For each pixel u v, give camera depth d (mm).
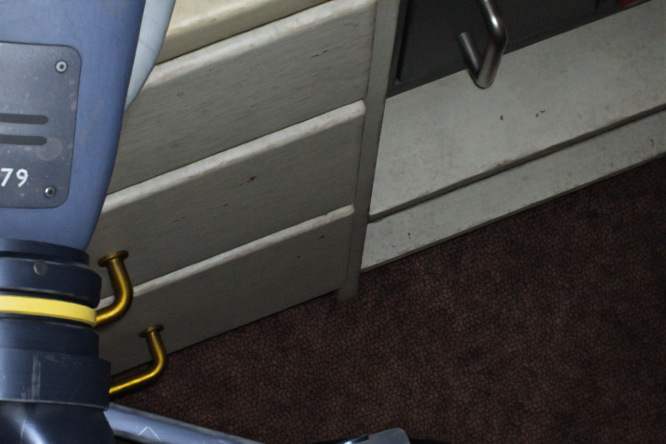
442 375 1505
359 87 850
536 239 1532
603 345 1513
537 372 1507
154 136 797
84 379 414
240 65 749
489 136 1241
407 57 1166
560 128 1243
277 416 1495
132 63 431
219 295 1198
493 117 1244
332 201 1060
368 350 1508
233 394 1498
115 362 1285
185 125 800
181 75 731
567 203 1540
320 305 1516
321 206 1061
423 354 1508
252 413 1495
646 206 1541
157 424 435
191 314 1223
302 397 1498
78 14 413
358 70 822
